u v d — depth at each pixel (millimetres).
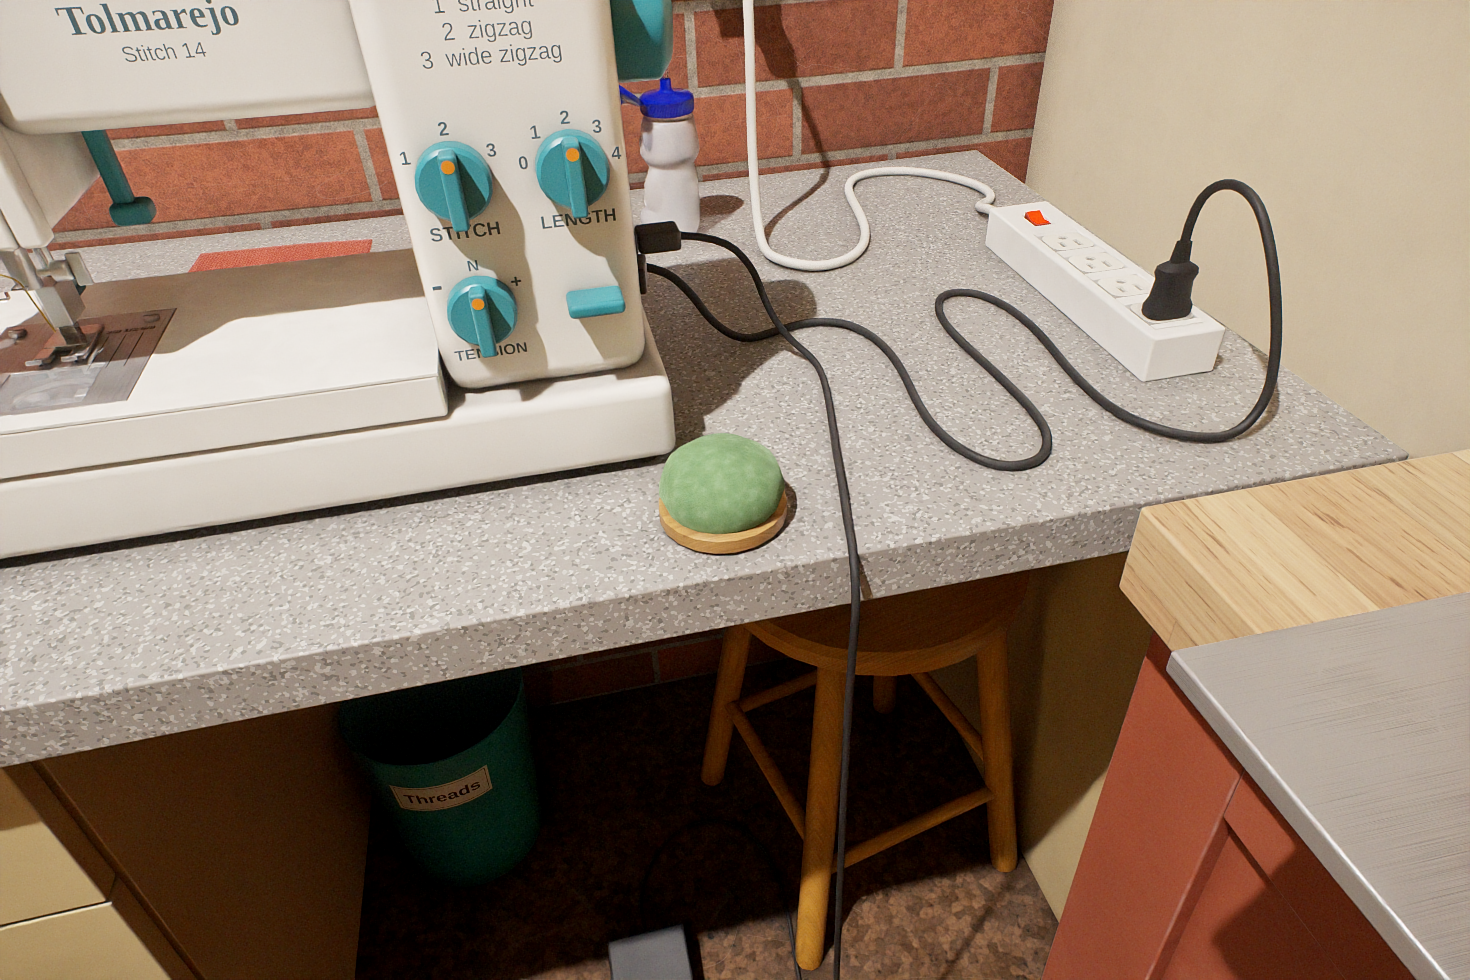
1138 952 435
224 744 752
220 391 496
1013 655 1098
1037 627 1026
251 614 485
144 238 893
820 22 914
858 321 717
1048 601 991
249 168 878
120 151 848
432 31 425
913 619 855
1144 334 621
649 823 1223
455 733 1237
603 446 555
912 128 996
